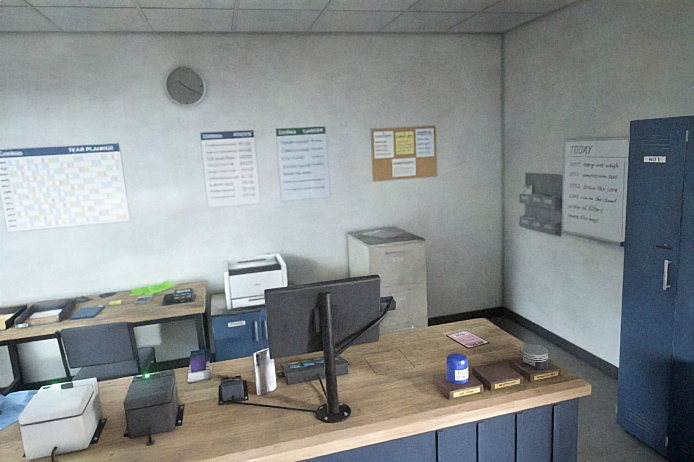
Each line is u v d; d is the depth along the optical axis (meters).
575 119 3.481
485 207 4.446
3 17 2.936
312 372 1.773
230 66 3.665
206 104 3.662
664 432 2.443
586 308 3.568
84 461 1.381
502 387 1.639
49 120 3.401
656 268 2.390
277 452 1.368
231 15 3.189
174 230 3.744
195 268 3.832
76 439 1.421
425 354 1.939
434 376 1.696
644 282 2.468
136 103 3.533
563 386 1.631
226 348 3.454
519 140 4.148
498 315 4.663
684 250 2.234
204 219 3.791
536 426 1.640
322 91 3.881
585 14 3.290
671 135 2.239
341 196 4.061
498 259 4.571
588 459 2.555
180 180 3.698
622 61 3.036
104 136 3.510
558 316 3.886
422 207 4.276
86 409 1.460
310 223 4.025
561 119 3.621
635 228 2.488
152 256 3.730
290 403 1.628
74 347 2.739
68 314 3.195
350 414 1.538
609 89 3.157
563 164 3.625
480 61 4.206
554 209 3.792
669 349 2.366
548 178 3.824
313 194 3.987
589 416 2.940
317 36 3.803
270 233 3.948
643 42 2.877
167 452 1.399
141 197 3.642
